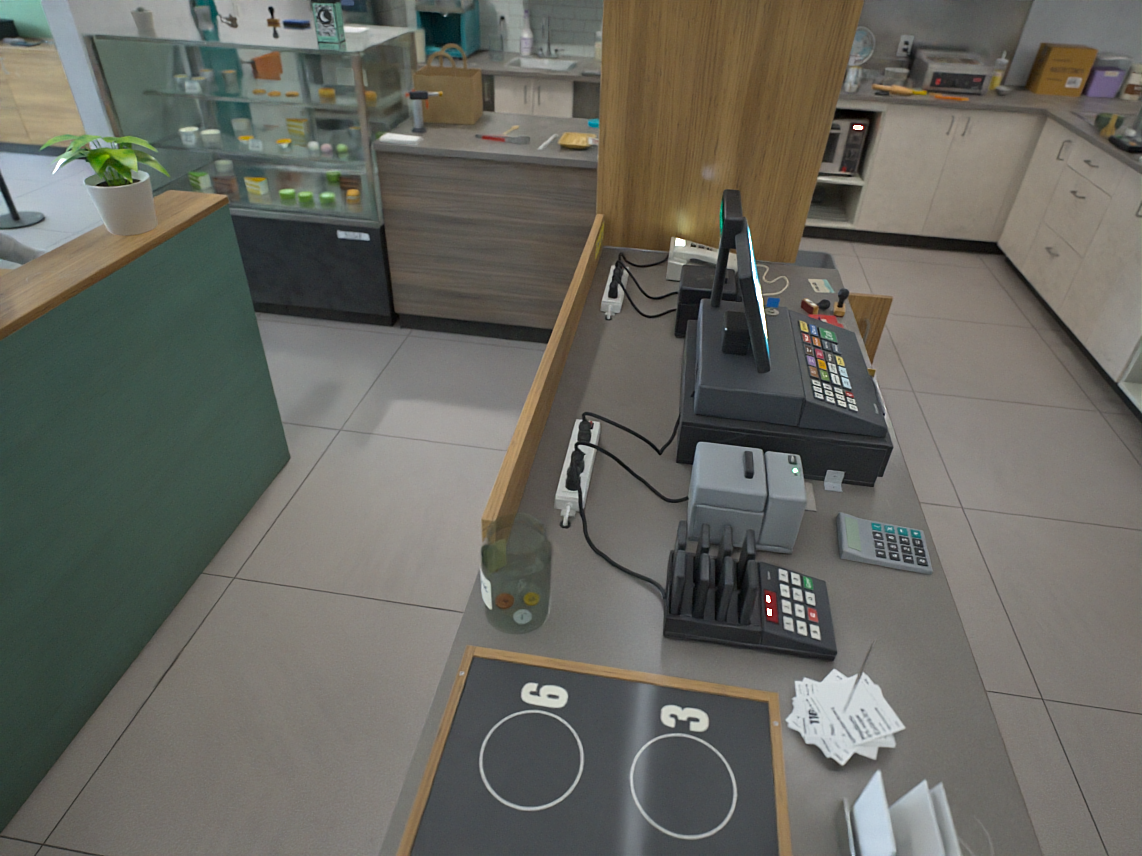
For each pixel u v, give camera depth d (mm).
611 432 1417
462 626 1025
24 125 5476
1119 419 3171
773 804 832
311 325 3595
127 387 1852
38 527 1629
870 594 1102
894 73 4335
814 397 1259
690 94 1836
